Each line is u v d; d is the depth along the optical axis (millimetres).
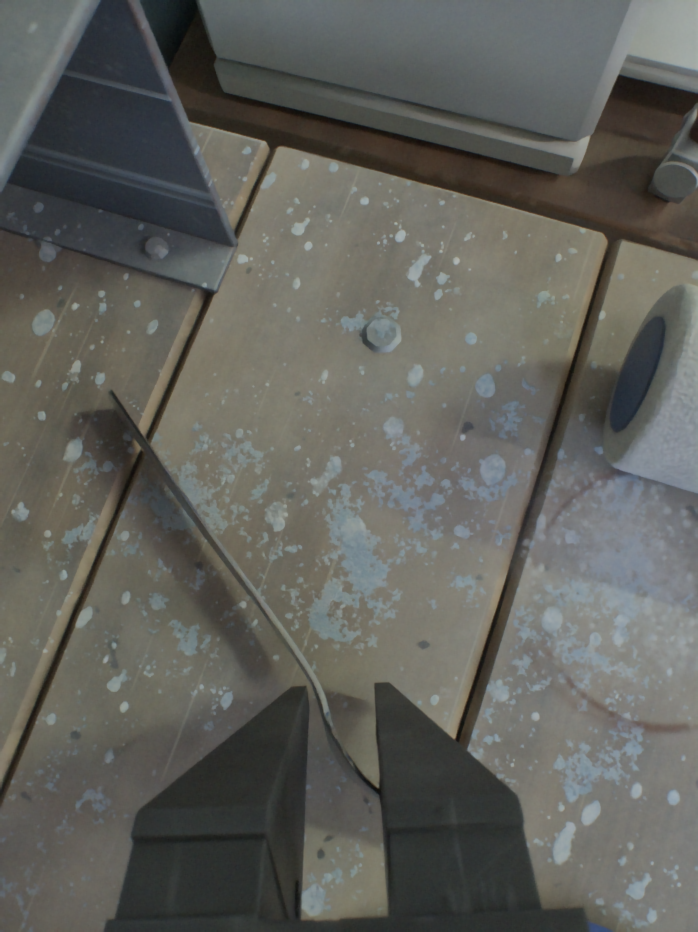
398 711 174
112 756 219
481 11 300
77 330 252
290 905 141
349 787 212
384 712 174
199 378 244
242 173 261
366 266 249
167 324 250
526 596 220
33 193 263
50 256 259
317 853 208
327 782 213
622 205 389
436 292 245
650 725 209
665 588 218
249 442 238
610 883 201
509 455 231
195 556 231
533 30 301
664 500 224
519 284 244
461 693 216
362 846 208
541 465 240
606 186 392
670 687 212
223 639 224
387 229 252
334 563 227
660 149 395
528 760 210
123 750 219
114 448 241
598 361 236
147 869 112
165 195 230
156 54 164
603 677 214
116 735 220
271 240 254
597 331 238
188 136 192
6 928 210
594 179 394
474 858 111
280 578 227
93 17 156
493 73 332
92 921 208
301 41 353
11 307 256
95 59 171
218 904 107
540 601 220
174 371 250
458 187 405
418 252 249
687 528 222
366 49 344
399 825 114
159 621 227
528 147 374
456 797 118
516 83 333
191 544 232
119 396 245
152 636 226
